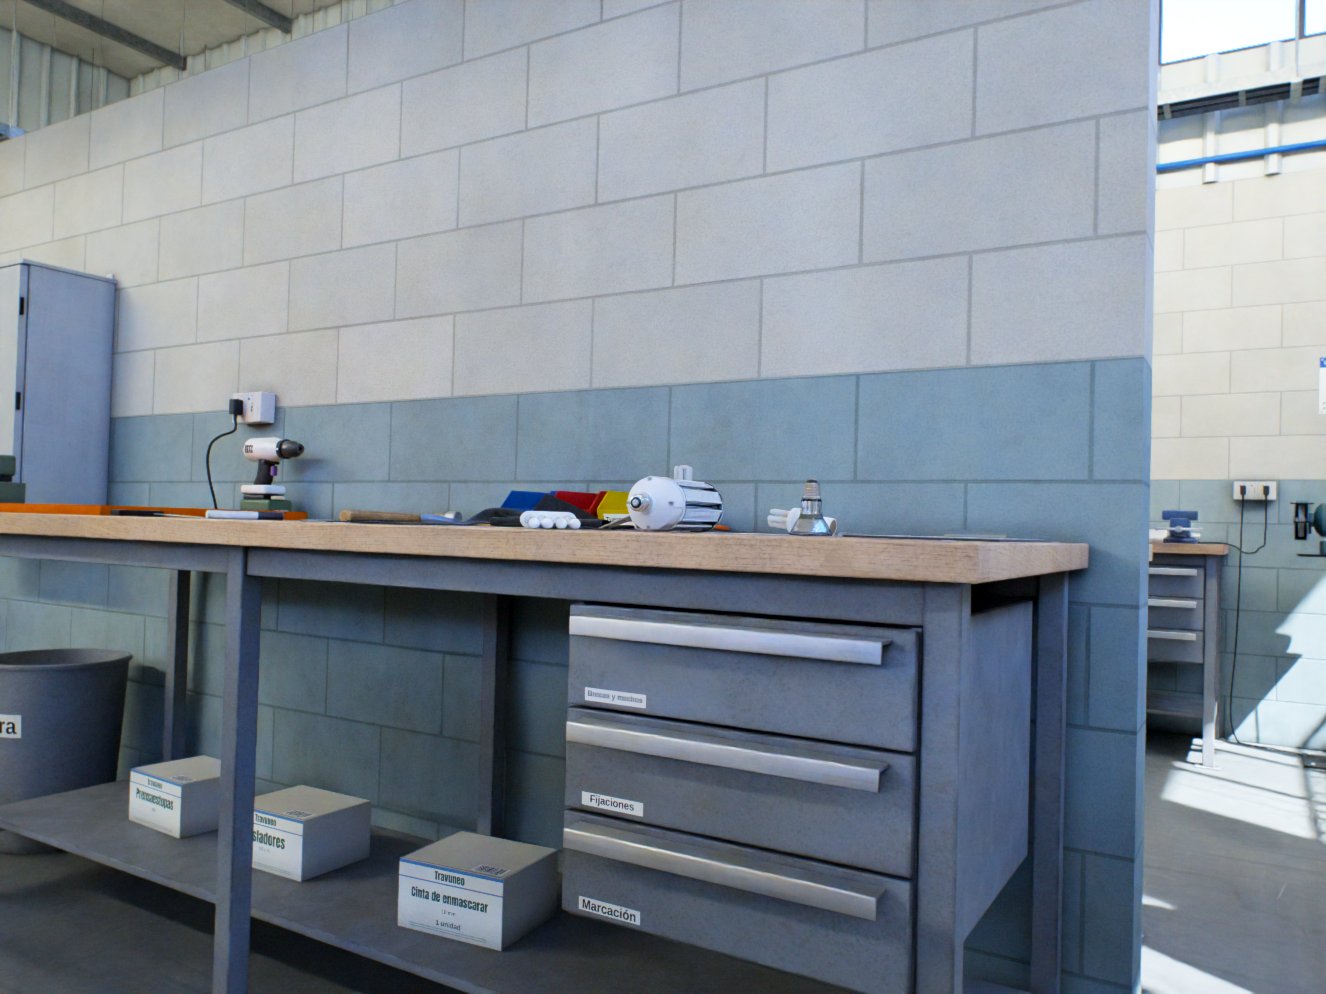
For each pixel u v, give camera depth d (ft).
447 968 5.223
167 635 9.105
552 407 7.180
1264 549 14.785
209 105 9.408
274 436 8.772
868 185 5.987
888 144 5.930
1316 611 14.427
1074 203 5.377
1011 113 5.564
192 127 9.537
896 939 3.375
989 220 5.609
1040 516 5.420
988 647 4.272
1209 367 15.230
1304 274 14.628
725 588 3.820
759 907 3.642
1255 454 14.881
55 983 6.229
